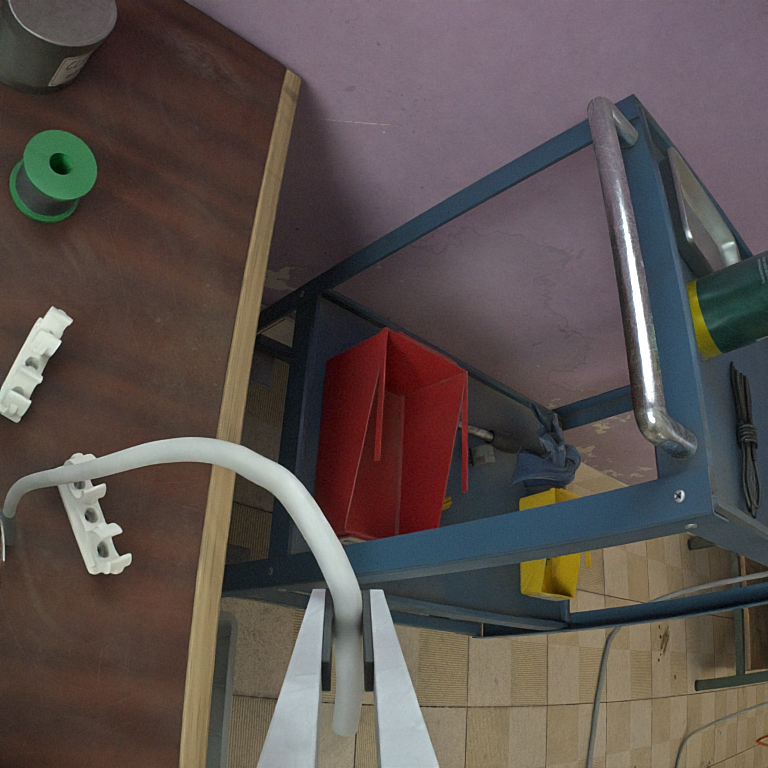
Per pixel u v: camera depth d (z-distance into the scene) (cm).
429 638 129.6
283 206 89.9
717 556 256.1
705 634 228.3
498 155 79.6
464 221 91.1
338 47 66.5
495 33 63.9
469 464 105.7
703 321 50.1
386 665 13.8
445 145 78.7
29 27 39.2
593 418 123.2
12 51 41.0
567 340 118.0
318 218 91.9
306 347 87.7
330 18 63.2
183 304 50.6
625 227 48.4
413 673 123.8
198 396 49.2
